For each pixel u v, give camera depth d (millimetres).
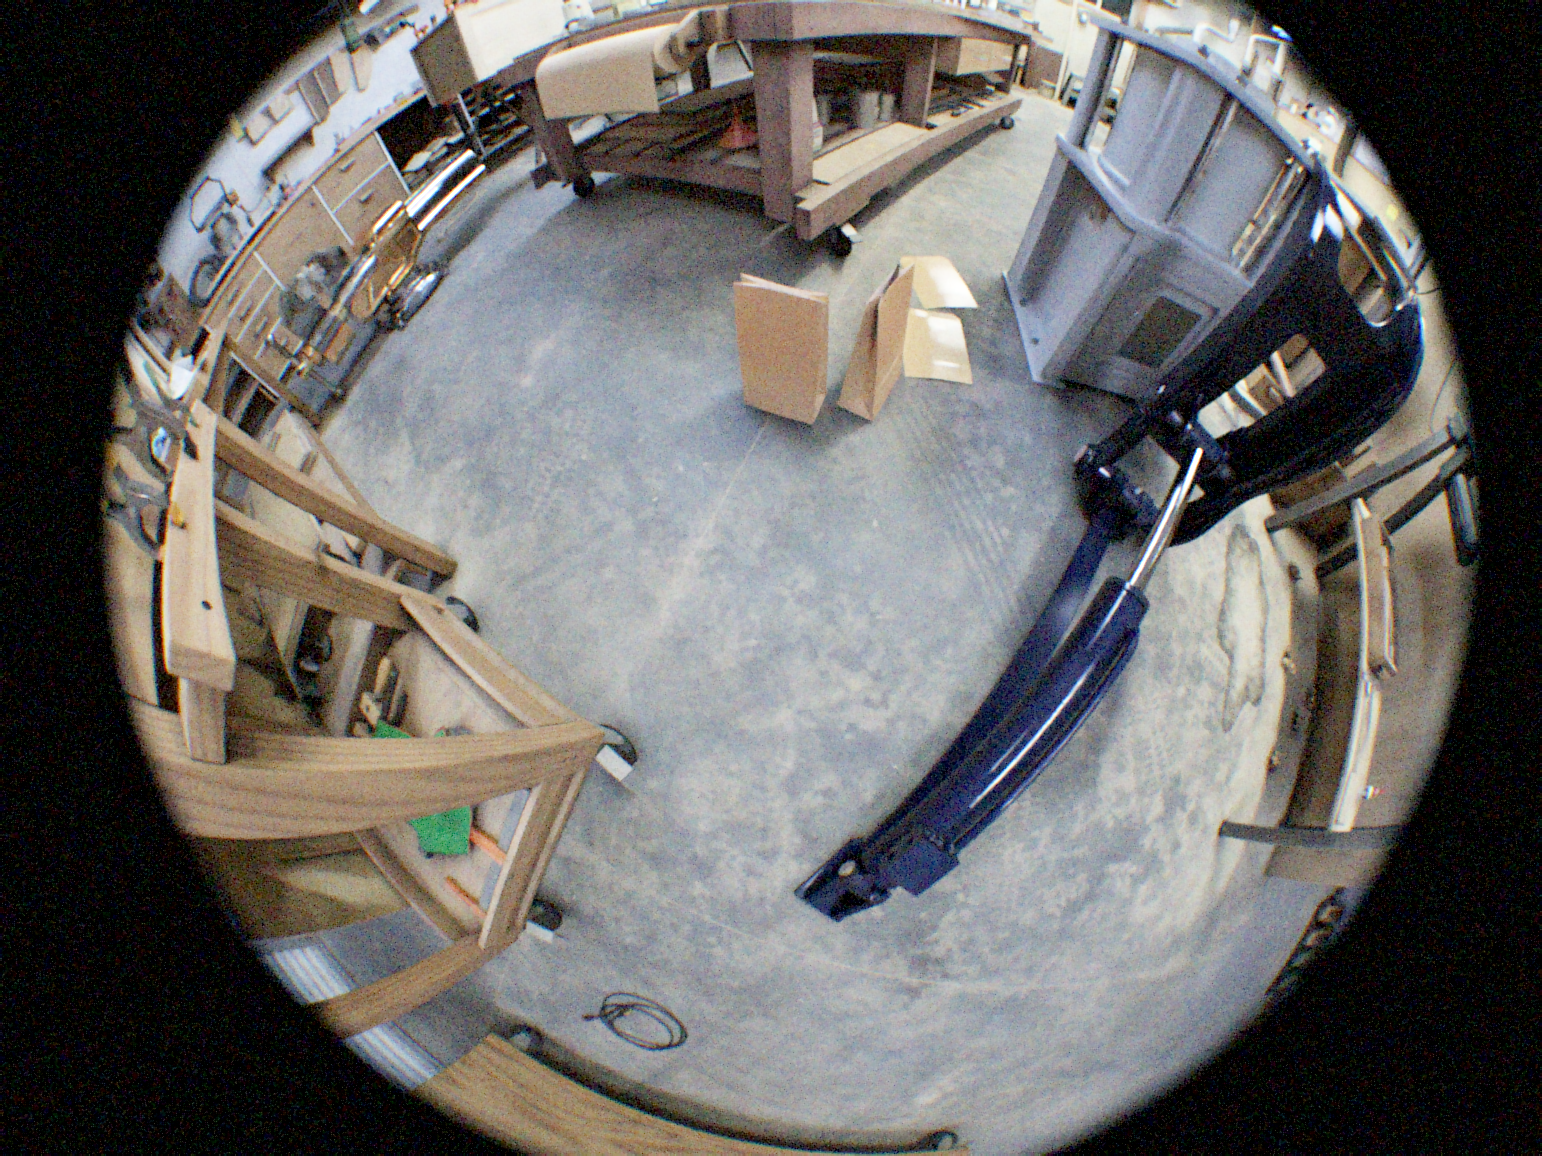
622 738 602
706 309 979
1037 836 546
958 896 517
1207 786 514
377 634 470
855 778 615
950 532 759
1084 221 657
